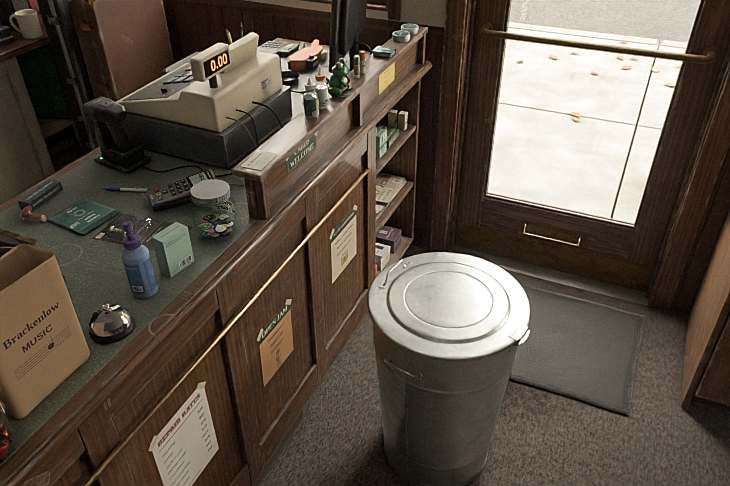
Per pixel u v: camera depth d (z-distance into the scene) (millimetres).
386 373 1804
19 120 2736
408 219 2859
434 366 1649
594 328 2586
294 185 1726
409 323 1702
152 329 1290
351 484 2044
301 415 2230
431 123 2666
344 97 1852
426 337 1664
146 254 1314
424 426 1825
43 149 2869
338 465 2099
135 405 1338
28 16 2647
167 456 1494
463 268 1885
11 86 2666
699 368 2160
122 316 1263
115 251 1494
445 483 1999
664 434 2188
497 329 1687
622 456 2120
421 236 3006
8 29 2623
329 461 2111
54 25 2593
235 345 1633
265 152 1598
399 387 1778
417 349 1635
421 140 2729
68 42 2612
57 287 1110
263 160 1566
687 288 2596
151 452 1433
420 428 1838
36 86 2935
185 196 1629
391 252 2816
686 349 2465
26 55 2852
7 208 1646
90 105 1725
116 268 1444
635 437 2179
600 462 2102
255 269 1663
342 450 2144
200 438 1612
